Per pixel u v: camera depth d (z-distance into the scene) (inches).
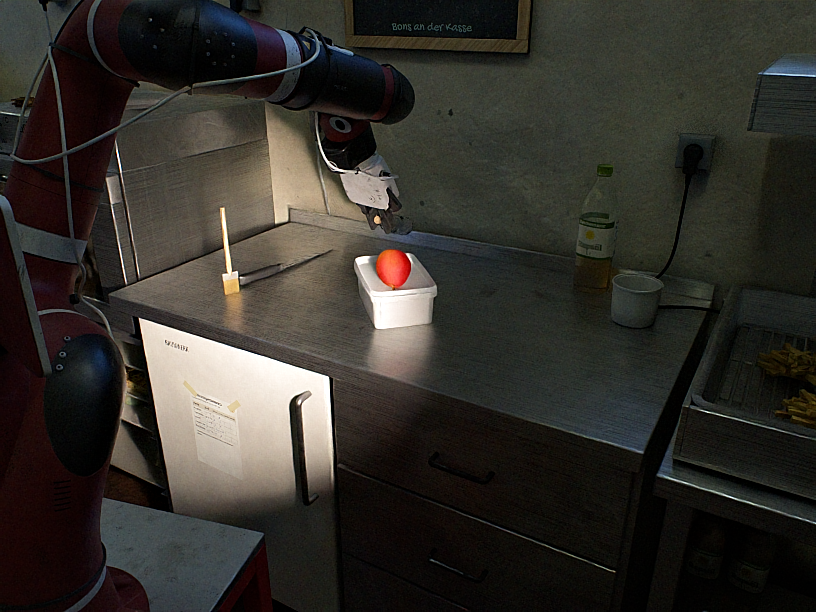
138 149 62.43
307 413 55.68
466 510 49.55
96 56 31.76
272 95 33.48
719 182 57.33
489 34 61.85
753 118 35.21
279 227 79.24
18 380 26.48
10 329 23.56
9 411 26.27
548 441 42.72
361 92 37.67
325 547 60.96
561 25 59.15
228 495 65.83
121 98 34.23
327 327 54.91
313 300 59.87
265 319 56.29
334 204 78.91
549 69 61.05
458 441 47.56
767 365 47.78
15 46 97.89
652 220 61.29
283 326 55.08
